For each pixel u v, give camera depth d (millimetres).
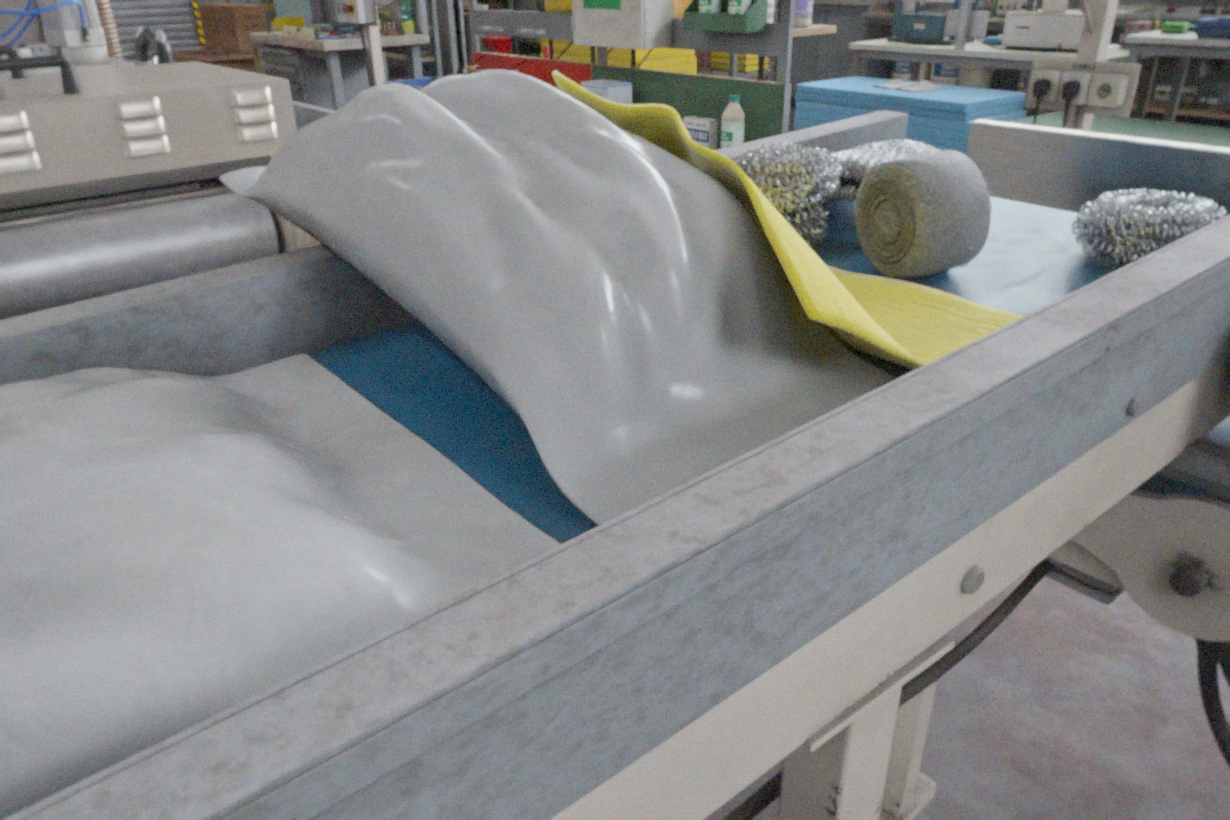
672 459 376
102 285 1213
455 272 398
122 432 334
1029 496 463
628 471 369
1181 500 618
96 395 351
